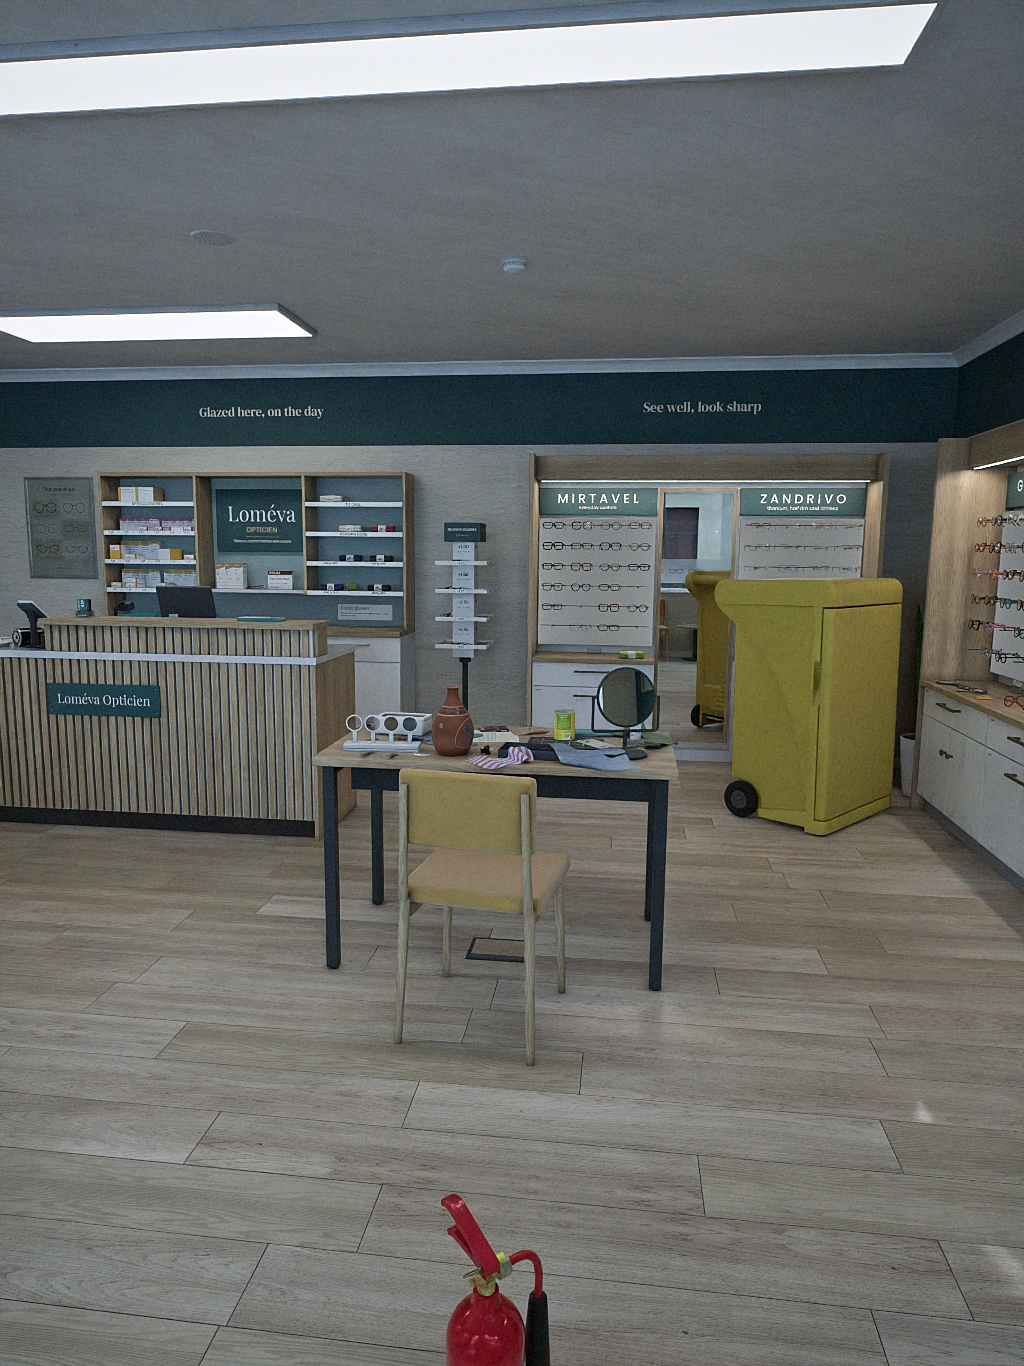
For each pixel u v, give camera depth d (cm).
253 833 450.6
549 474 580.6
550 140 276.5
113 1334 162.8
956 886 388.6
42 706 449.0
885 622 480.0
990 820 404.5
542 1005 282.8
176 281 425.1
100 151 287.1
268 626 424.6
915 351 555.3
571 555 605.9
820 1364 158.1
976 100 249.9
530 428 603.6
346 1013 276.8
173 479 638.6
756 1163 210.2
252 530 633.5
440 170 299.0
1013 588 463.3
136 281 425.7
